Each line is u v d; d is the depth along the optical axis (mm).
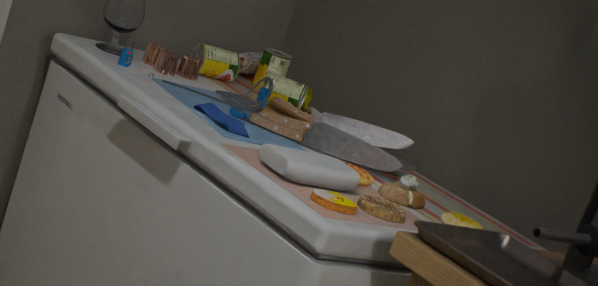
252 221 2202
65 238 2759
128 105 2529
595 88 2496
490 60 2740
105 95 2725
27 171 2955
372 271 2124
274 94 2867
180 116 2467
